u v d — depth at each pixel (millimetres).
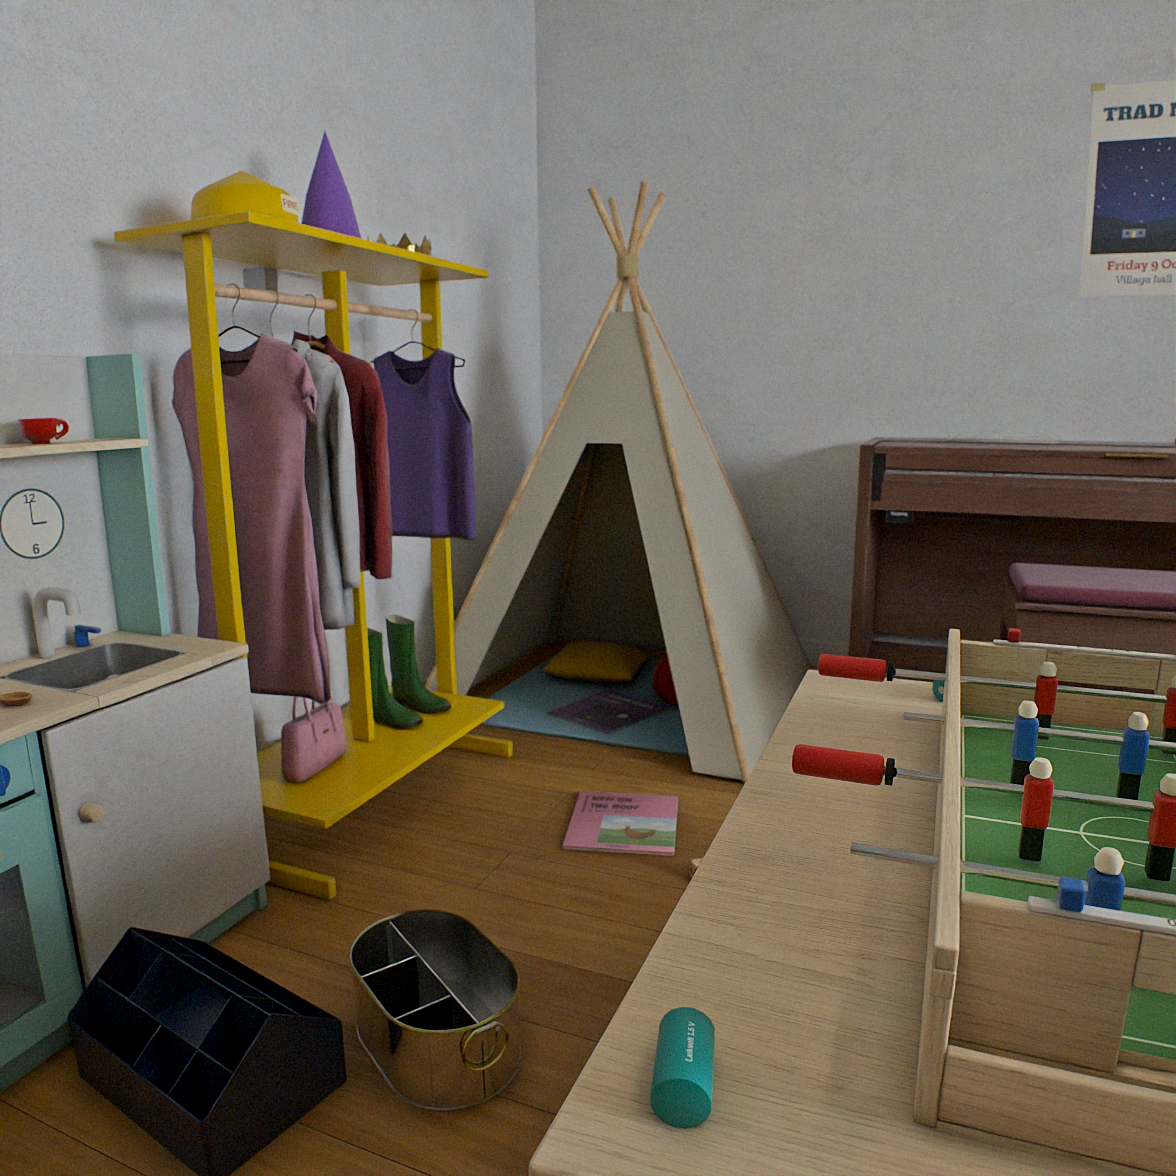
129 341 1626
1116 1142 413
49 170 1443
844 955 600
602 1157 439
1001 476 2275
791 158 2763
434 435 2101
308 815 1655
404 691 2231
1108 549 2569
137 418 1486
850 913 650
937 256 2656
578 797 2056
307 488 1689
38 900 1172
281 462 1571
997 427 2688
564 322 3181
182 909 1415
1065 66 2416
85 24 1472
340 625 1710
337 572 1693
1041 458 2221
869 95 2635
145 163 1619
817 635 3048
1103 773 810
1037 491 2244
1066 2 2380
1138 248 2439
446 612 2297
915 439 2642
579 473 2870
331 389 1617
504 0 2792
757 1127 456
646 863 1776
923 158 2614
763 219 2836
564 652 2929
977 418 2706
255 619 1689
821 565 2993
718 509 2569
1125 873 637
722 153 2843
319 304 1758
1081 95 2416
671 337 3038
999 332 2631
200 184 1744
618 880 1714
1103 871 504
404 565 2535
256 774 1557
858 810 814
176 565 1774
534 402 3229
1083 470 2188
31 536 1441
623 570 3084
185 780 1405
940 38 2526
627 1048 516
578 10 2928
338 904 1636
